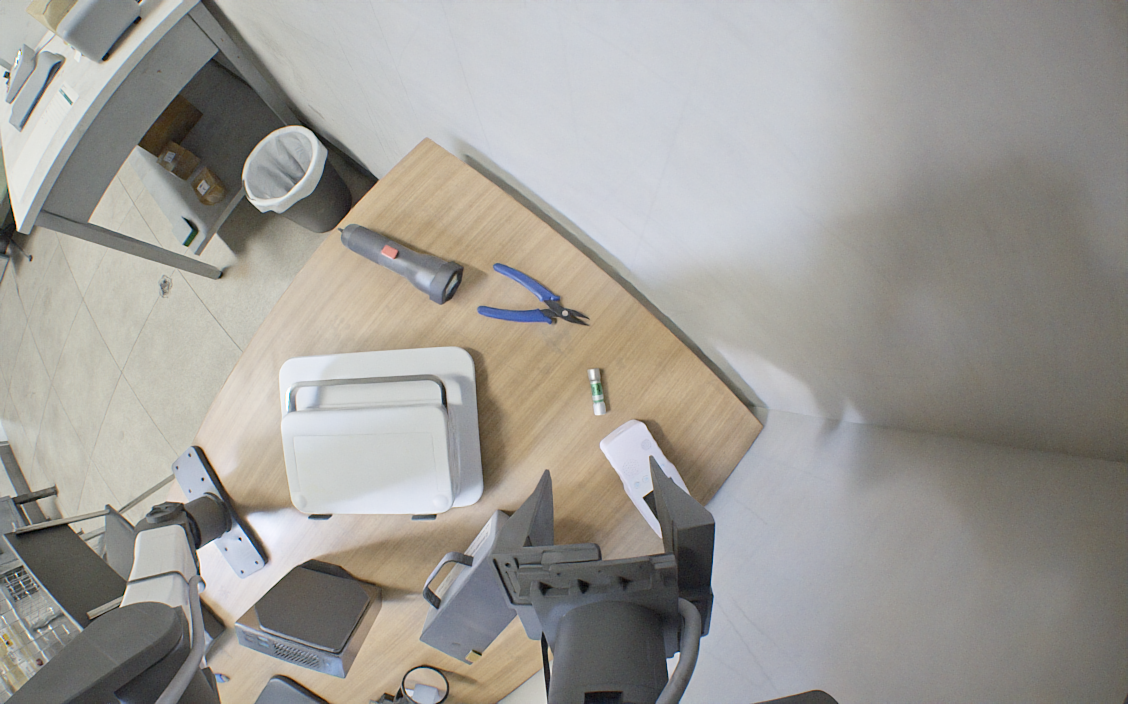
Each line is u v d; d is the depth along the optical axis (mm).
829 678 148
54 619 649
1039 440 100
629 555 410
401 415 328
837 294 200
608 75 189
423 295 396
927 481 181
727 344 397
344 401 366
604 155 271
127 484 1022
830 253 180
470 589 305
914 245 124
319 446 318
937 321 139
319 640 261
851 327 211
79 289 995
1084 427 65
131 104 403
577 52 185
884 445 241
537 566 170
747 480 389
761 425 423
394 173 393
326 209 972
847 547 214
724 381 494
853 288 184
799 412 380
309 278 387
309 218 955
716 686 215
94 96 306
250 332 1080
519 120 301
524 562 176
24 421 939
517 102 276
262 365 382
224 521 355
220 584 372
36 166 291
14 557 536
